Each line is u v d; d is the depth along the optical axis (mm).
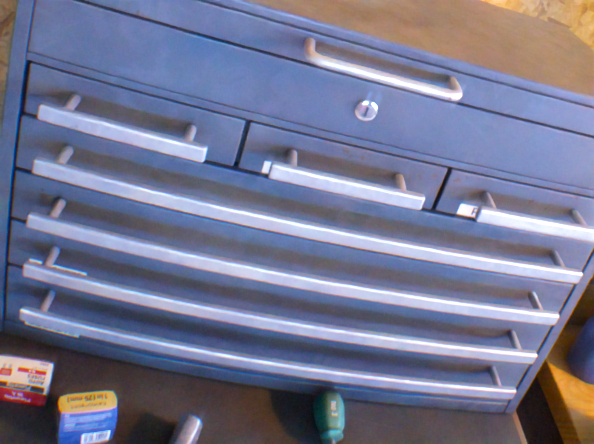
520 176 609
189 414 558
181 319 599
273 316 572
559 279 609
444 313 650
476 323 662
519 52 662
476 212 572
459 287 641
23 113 519
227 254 583
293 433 606
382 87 554
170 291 586
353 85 549
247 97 536
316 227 543
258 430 594
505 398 656
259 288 601
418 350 609
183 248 536
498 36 698
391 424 660
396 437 644
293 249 593
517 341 658
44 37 490
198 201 517
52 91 505
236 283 595
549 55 696
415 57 551
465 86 568
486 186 606
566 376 925
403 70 553
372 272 617
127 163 537
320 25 527
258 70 530
